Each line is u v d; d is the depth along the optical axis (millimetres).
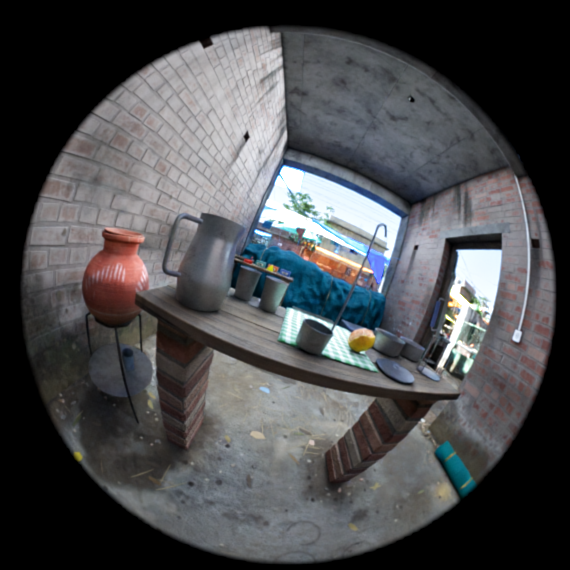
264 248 2544
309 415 1002
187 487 260
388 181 2323
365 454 437
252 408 913
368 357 419
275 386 1216
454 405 782
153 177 581
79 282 342
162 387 375
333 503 333
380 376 322
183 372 356
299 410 1028
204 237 297
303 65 536
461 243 1375
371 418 556
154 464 276
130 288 386
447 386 334
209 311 339
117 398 442
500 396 319
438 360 2518
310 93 1015
